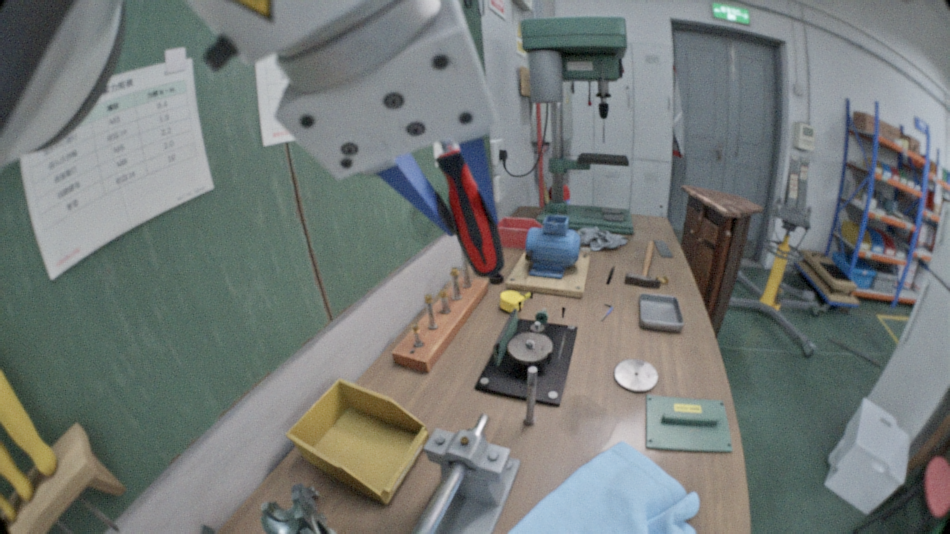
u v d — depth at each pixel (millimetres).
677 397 462
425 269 804
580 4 2095
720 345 1613
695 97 2215
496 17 1045
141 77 163
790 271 2234
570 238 816
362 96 112
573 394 517
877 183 1394
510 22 1199
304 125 115
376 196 553
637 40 2068
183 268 254
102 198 156
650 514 288
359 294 538
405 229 649
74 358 126
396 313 704
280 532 217
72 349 125
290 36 70
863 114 1153
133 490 152
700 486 311
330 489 367
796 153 1829
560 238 824
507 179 1345
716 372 497
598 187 2338
